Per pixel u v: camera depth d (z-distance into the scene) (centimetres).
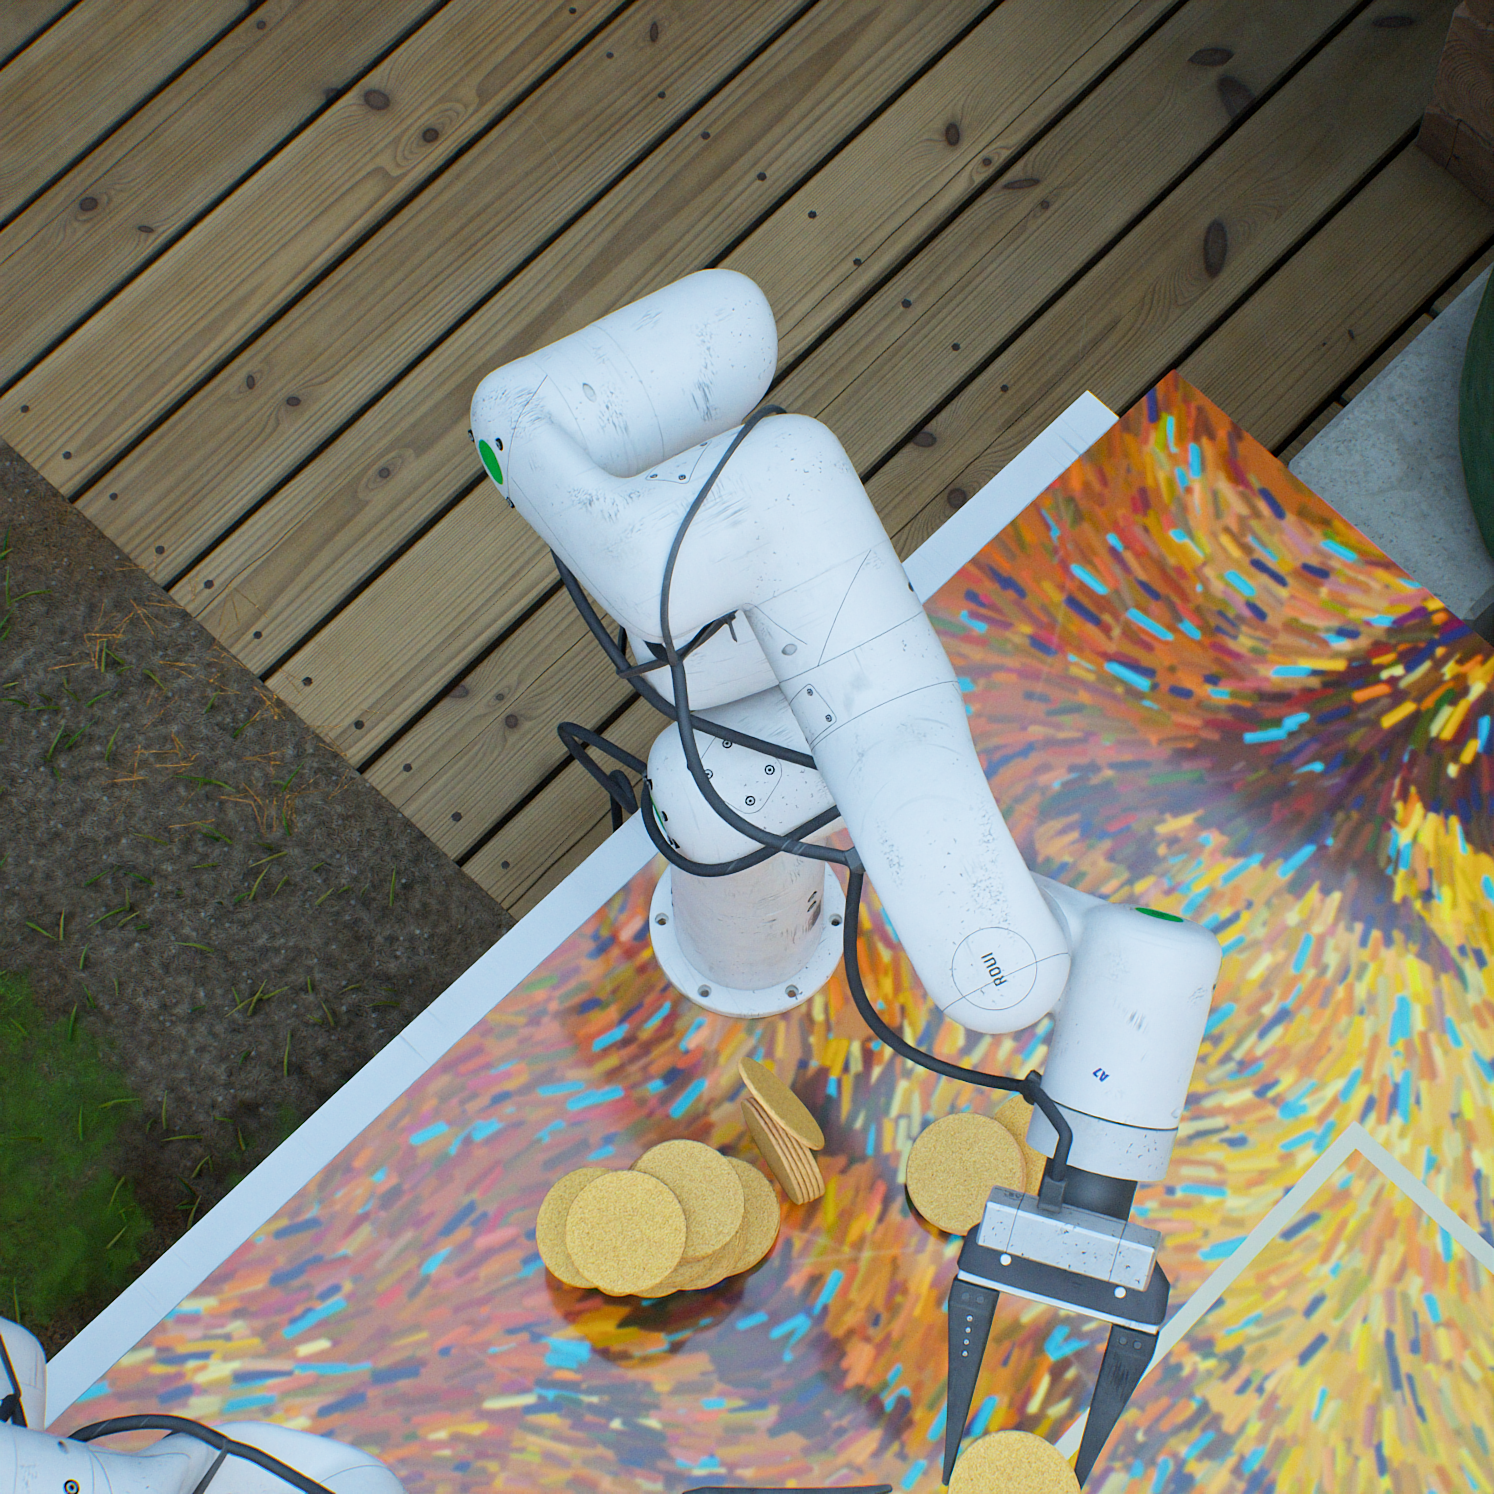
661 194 388.1
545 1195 271.3
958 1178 268.8
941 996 219.5
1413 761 281.3
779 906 260.6
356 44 393.4
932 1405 266.7
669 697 245.5
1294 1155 272.2
